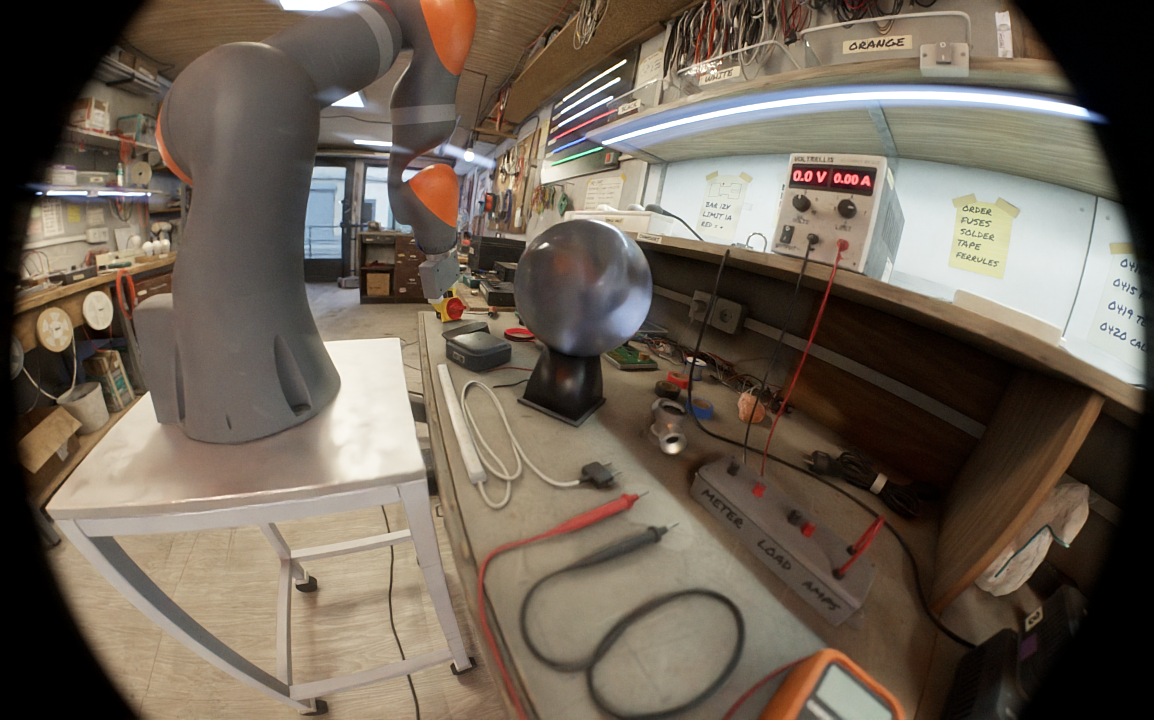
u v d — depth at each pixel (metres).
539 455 0.374
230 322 0.214
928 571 0.213
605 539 0.271
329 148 3.537
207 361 0.203
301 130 0.199
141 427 0.176
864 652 0.148
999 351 0.189
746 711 0.125
